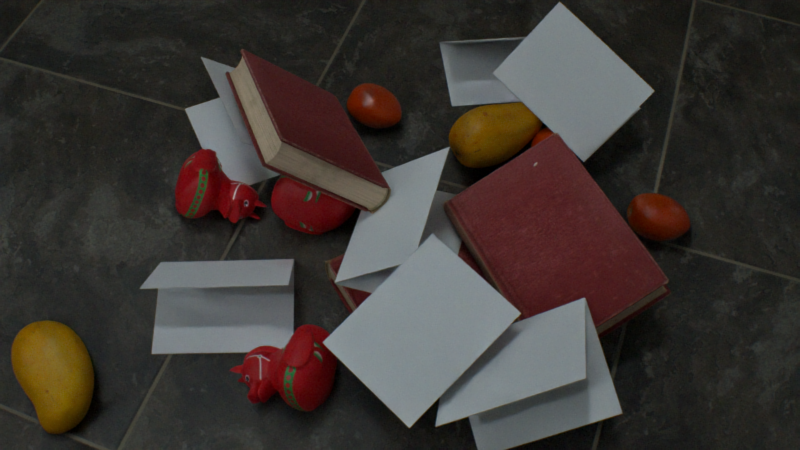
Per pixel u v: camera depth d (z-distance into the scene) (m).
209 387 0.920
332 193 0.953
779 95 1.143
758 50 1.194
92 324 0.967
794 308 0.954
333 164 0.934
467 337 0.839
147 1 1.276
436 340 0.842
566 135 1.040
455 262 0.864
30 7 1.277
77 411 0.870
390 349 0.845
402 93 1.158
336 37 1.222
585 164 1.083
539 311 0.882
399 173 0.997
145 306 0.979
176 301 0.981
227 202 1.012
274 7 1.261
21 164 1.103
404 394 0.830
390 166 1.088
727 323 0.947
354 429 0.889
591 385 0.831
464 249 0.973
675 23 1.227
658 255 1.002
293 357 0.862
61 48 1.224
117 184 1.081
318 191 0.989
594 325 0.856
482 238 0.938
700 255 1.000
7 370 0.934
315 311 0.972
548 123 1.046
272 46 1.215
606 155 1.090
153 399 0.913
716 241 1.011
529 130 1.054
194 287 0.904
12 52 1.223
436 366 0.834
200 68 1.194
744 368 0.914
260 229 1.037
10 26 1.255
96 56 1.213
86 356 0.898
